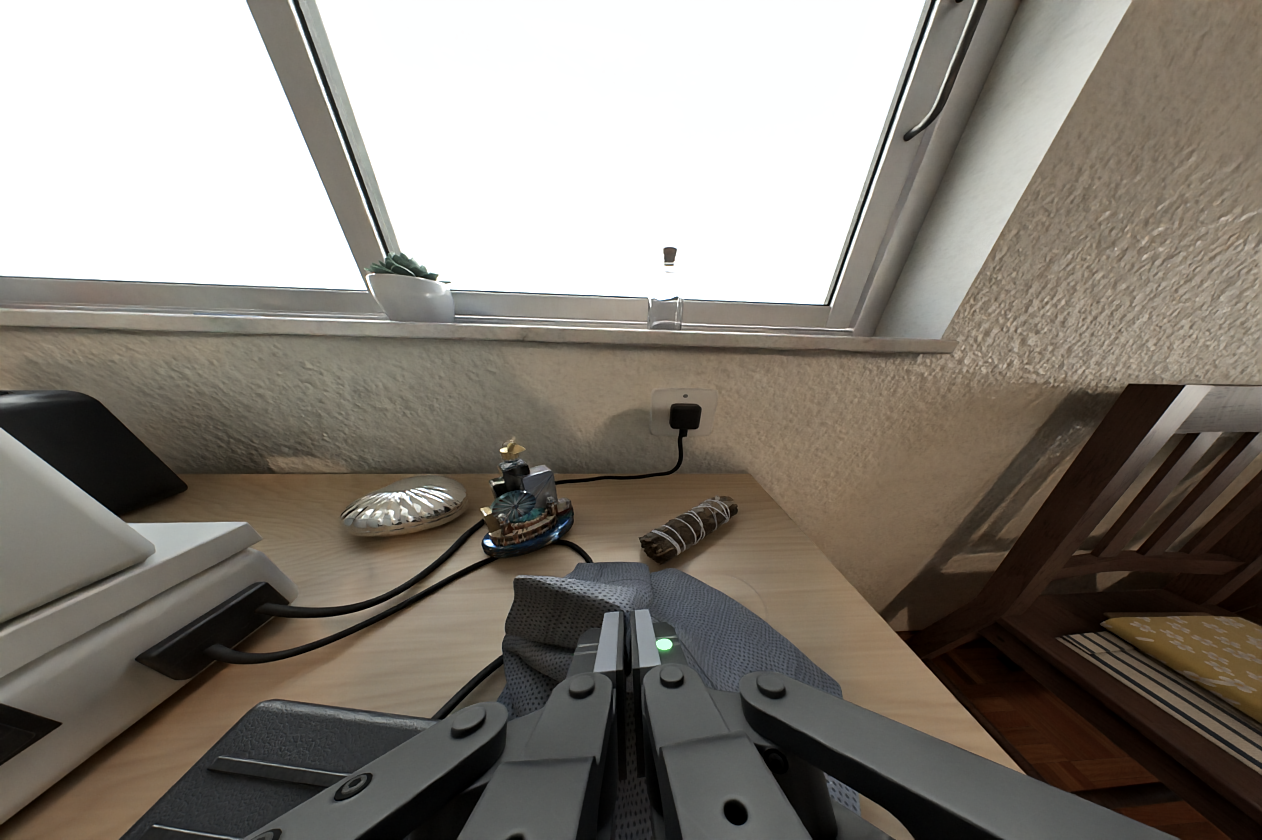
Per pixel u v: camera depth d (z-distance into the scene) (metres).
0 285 0.359
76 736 0.099
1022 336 0.322
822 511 0.457
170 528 0.136
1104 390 0.365
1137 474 0.324
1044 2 0.242
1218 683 0.312
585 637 0.081
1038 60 0.245
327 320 0.257
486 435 0.353
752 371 0.327
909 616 0.660
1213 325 0.327
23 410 0.203
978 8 0.242
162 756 0.108
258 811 0.070
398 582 0.189
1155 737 0.294
